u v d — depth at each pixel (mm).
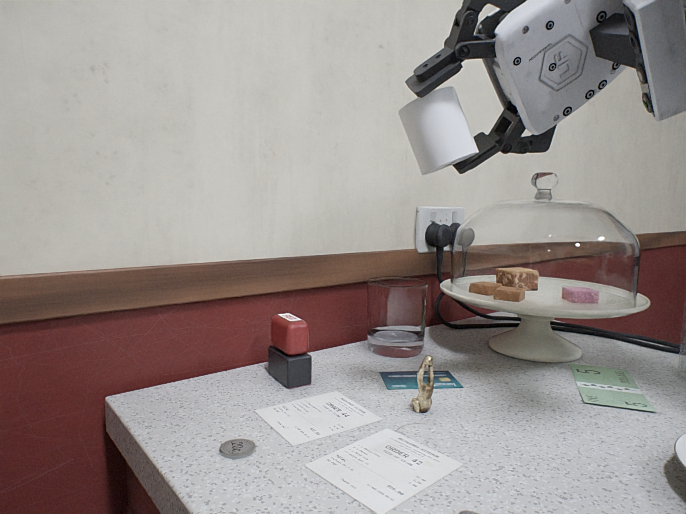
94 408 509
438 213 803
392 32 715
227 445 399
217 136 564
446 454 396
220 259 581
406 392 524
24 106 446
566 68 381
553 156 1032
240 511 319
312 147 647
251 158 593
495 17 392
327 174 667
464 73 825
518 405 495
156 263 535
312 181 653
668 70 320
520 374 586
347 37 665
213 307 582
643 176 1337
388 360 629
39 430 480
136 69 502
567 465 383
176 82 529
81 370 498
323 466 373
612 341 738
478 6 361
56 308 471
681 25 300
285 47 607
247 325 613
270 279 618
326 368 595
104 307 498
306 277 653
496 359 642
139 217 519
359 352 661
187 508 324
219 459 382
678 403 508
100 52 480
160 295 533
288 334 524
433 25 767
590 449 408
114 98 492
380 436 423
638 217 1344
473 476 365
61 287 472
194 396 503
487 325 803
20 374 465
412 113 396
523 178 969
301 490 343
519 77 376
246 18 571
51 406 484
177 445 403
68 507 503
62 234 475
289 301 649
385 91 718
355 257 703
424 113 390
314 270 660
